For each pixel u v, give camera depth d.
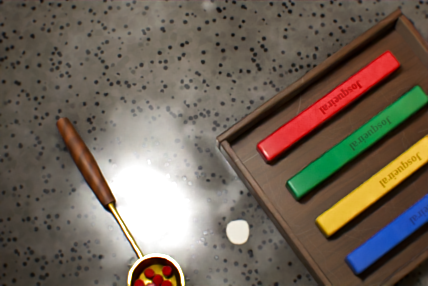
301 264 0.469
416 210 0.459
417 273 0.467
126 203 0.477
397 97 0.487
